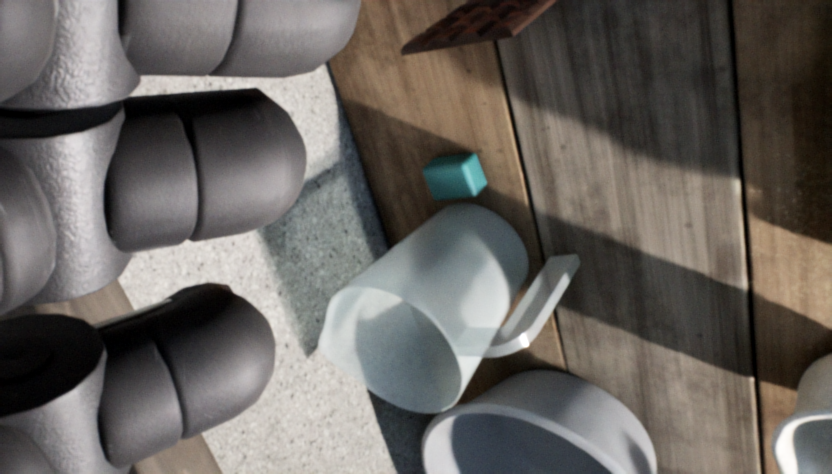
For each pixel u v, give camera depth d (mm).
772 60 445
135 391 96
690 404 619
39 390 89
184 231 97
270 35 78
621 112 511
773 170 480
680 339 589
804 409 484
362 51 595
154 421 98
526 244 617
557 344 661
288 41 80
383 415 723
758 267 522
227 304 107
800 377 553
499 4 446
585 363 655
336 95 638
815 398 489
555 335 656
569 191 567
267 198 100
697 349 586
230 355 103
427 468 704
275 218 105
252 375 106
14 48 60
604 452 574
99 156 86
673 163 512
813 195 476
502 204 607
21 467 85
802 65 438
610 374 647
